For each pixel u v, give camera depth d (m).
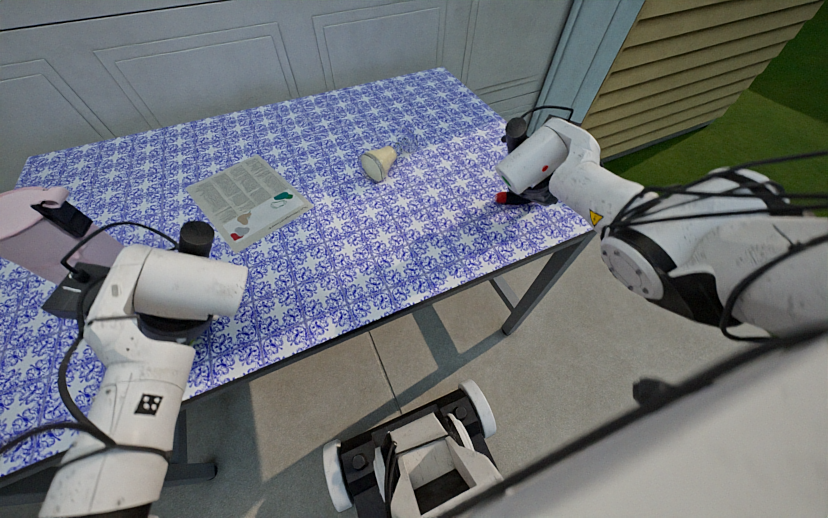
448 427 0.595
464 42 1.222
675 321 1.406
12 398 0.494
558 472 0.120
